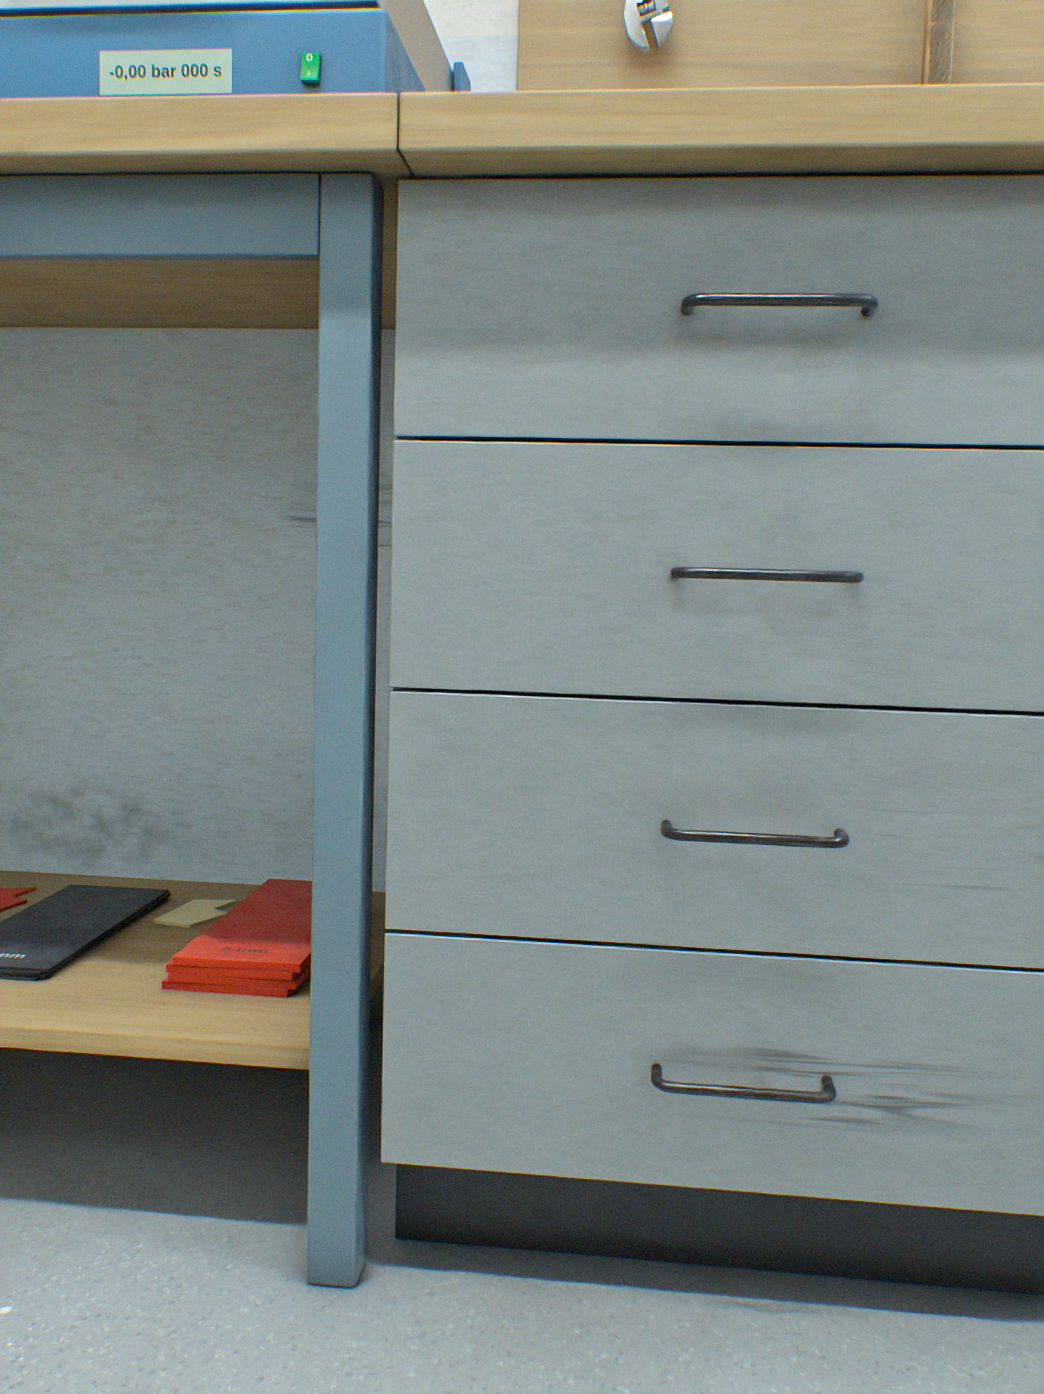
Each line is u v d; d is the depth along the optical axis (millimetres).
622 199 903
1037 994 920
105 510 1579
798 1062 945
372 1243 1060
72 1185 1145
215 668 1582
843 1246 1025
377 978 1218
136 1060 1437
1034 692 901
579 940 968
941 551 900
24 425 1582
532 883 956
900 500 900
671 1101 959
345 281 921
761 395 904
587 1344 929
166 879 1615
